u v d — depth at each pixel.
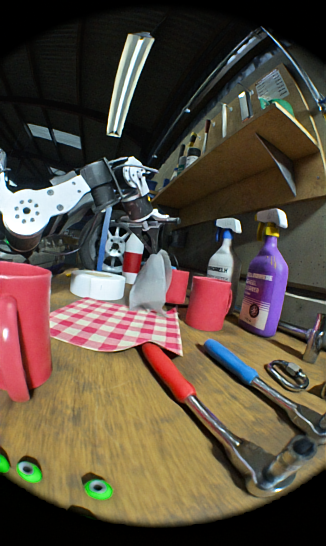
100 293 0.440
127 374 0.166
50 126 4.425
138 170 0.314
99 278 0.443
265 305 0.311
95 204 0.270
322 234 0.298
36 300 0.112
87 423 0.089
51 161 7.108
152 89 2.637
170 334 0.294
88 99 3.151
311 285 0.318
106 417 0.101
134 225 0.411
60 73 2.121
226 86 0.964
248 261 0.538
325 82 0.148
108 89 2.763
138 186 0.322
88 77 2.341
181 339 0.281
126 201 0.344
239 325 0.384
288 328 0.321
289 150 0.315
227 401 0.133
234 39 0.657
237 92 0.566
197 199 0.861
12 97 2.465
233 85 0.863
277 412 0.105
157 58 1.755
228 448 0.069
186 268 0.976
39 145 6.105
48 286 0.130
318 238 0.309
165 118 2.575
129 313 0.375
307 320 0.312
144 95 2.871
